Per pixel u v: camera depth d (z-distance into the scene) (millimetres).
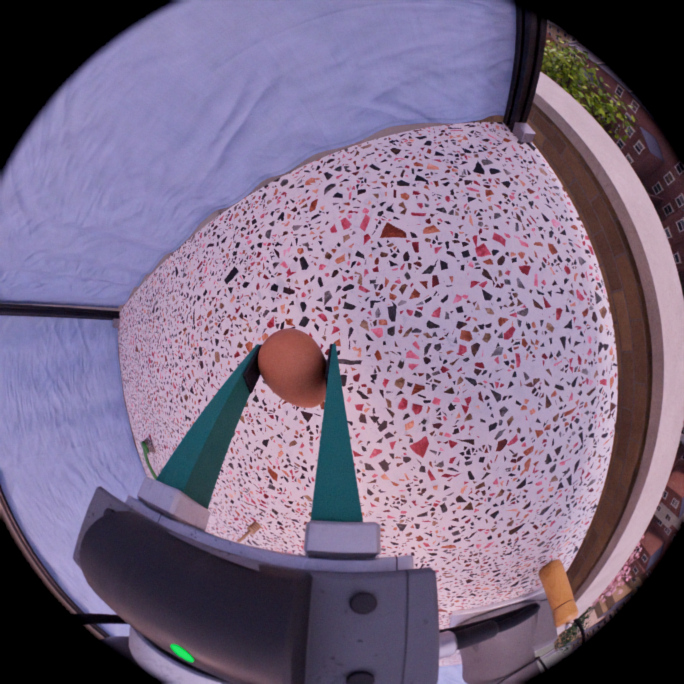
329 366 126
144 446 455
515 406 219
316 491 66
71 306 419
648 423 210
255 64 105
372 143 271
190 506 60
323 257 297
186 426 410
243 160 273
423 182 250
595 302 173
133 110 78
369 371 278
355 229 282
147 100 80
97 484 341
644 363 263
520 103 122
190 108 134
